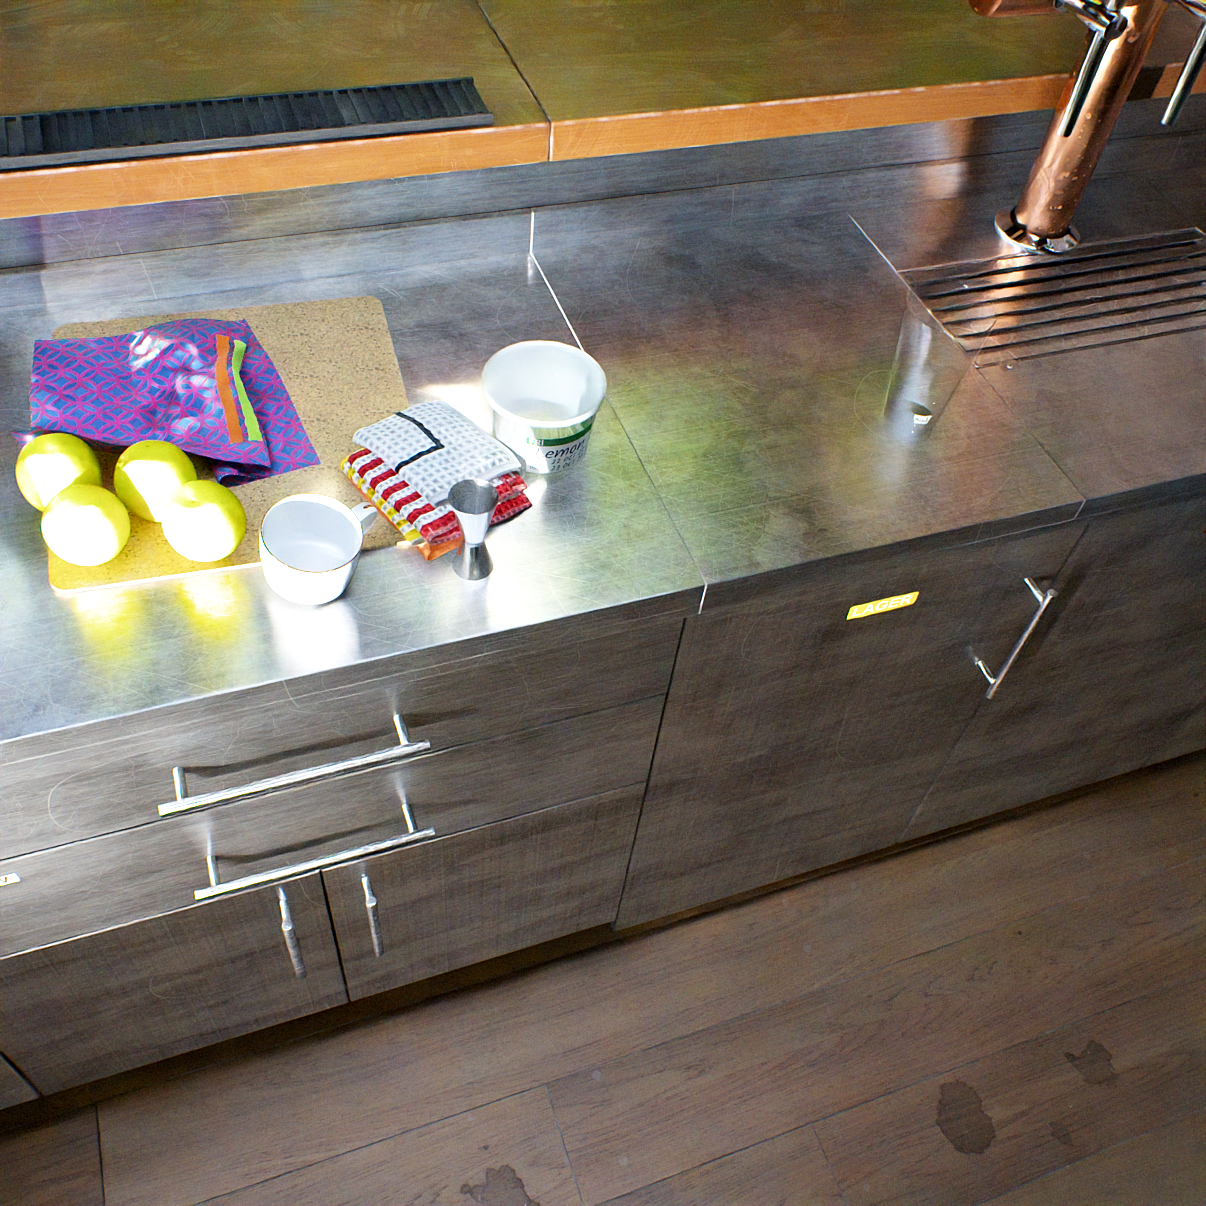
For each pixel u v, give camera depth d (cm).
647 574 105.8
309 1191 152.0
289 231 124.7
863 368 128.1
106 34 122.1
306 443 111.4
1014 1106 167.7
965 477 118.2
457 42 128.3
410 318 126.1
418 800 121.1
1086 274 149.8
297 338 121.5
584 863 147.8
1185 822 201.4
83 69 117.1
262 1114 157.4
